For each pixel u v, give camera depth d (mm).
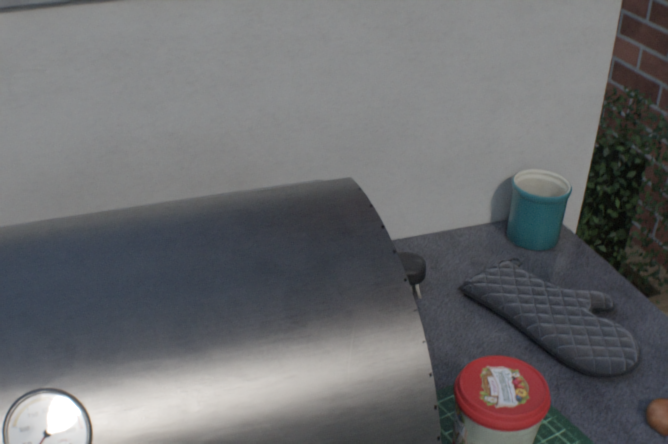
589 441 971
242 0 1074
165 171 1162
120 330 712
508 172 1406
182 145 1151
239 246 793
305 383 740
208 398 711
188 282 754
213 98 1132
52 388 663
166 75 1088
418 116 1276
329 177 1273
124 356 702
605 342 1107
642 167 1953
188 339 724
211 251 784
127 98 1084
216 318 739
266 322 749
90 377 687
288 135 1207
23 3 955
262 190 880
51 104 1047
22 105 1032
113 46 1040
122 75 1065
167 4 1038
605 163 1747
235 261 779
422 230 1399
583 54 1336
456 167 1357
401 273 808
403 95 1246
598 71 1367
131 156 1130
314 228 825
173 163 1160
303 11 1115
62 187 1113
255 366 731
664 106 2162
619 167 1921
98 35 1024
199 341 726
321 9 1123
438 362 1102
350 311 775
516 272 1256
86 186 1126
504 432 862
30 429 652
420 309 1208
